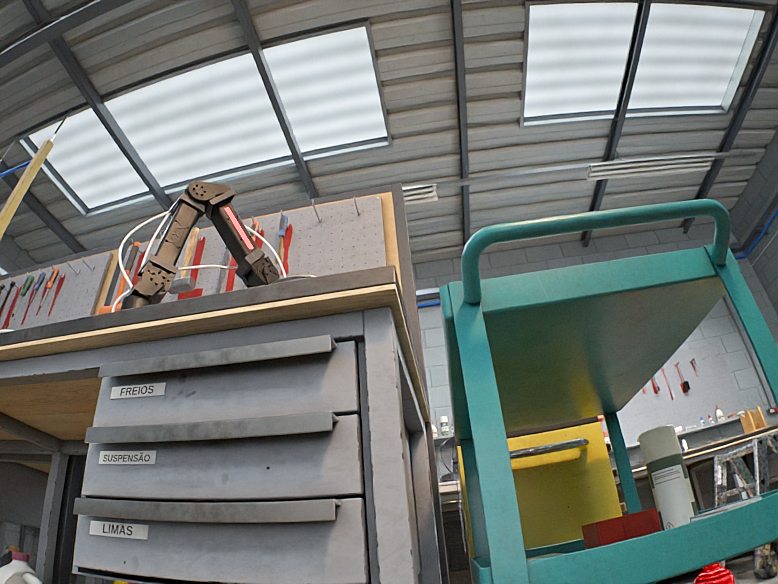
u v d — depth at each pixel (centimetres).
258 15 240.4
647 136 339.8
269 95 278.9
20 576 70.9
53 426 103.1
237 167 353.0
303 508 45.7
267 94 299.6
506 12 248.8
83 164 323.7
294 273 141.2
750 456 296.6
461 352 50.9
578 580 36.1
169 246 83.7
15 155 288.2
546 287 54.2
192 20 233.3
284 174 352.8
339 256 142.1
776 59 265.1
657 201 409.3
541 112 330.4
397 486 48.4
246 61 274.7
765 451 196.5
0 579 66.7
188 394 59.3
